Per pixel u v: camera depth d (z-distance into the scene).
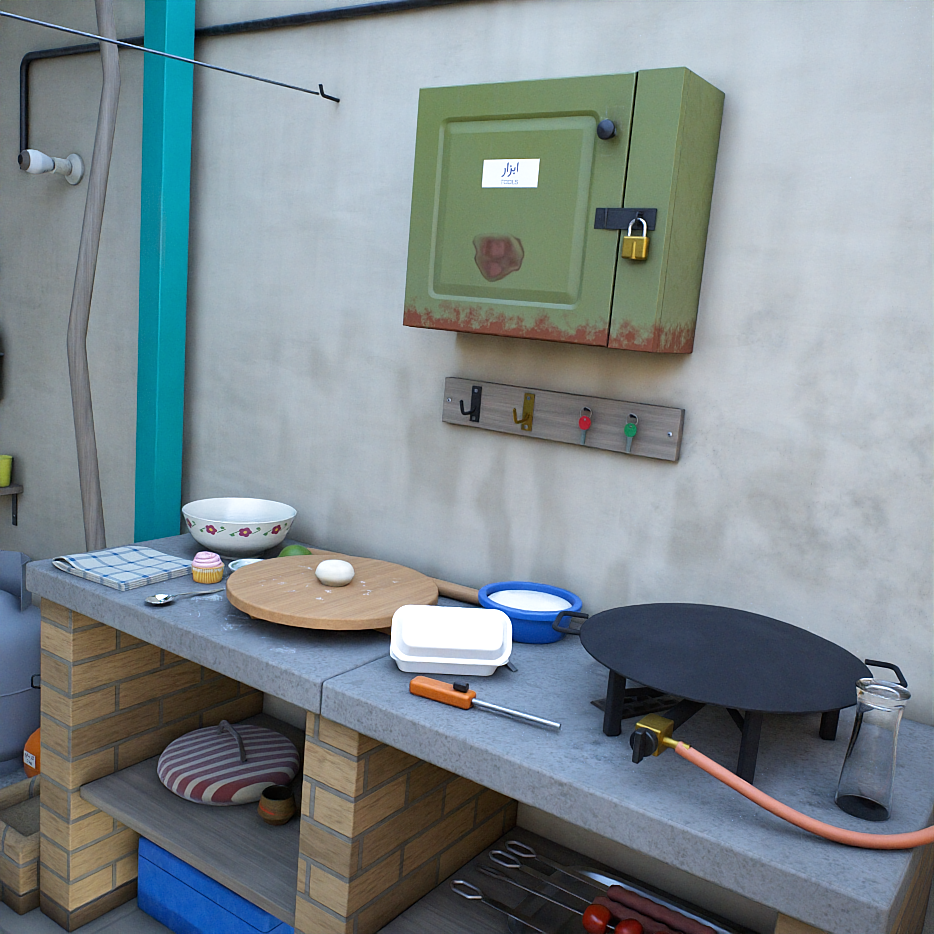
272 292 2.142
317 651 1.507
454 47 1.796
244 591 1.601
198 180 2.246
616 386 1.673
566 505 1.756
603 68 1.626
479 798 1.747
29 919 1.971
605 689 1.453
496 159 1.571
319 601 1.582
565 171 1.500
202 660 1.551
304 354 2.104
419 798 1.576
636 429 1.616
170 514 2.321
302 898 1.513
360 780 1.429
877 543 1.447
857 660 1.327
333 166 2.000
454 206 1.628
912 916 1.256
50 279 2.638
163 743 2.058
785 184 1.472
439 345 1.887
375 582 1.715
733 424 1.558
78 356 2.020
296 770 1.973
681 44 1.544
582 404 1.692
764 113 1.479
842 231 1.431
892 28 1.364
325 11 1.942
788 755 1.279
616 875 1.748
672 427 1.598
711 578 1.607
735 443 1.559
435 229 1.659
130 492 2.524
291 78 2.043
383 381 1.980
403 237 1.912
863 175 1.406
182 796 1.865
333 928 1.478
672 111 1.389
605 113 1.450
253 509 2.122
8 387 2.819
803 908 1.008
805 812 1.131
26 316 2.725
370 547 2.048
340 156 1.986
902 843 1.055
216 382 2.282
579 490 1.737
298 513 2.165
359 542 2.066
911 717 1.444
